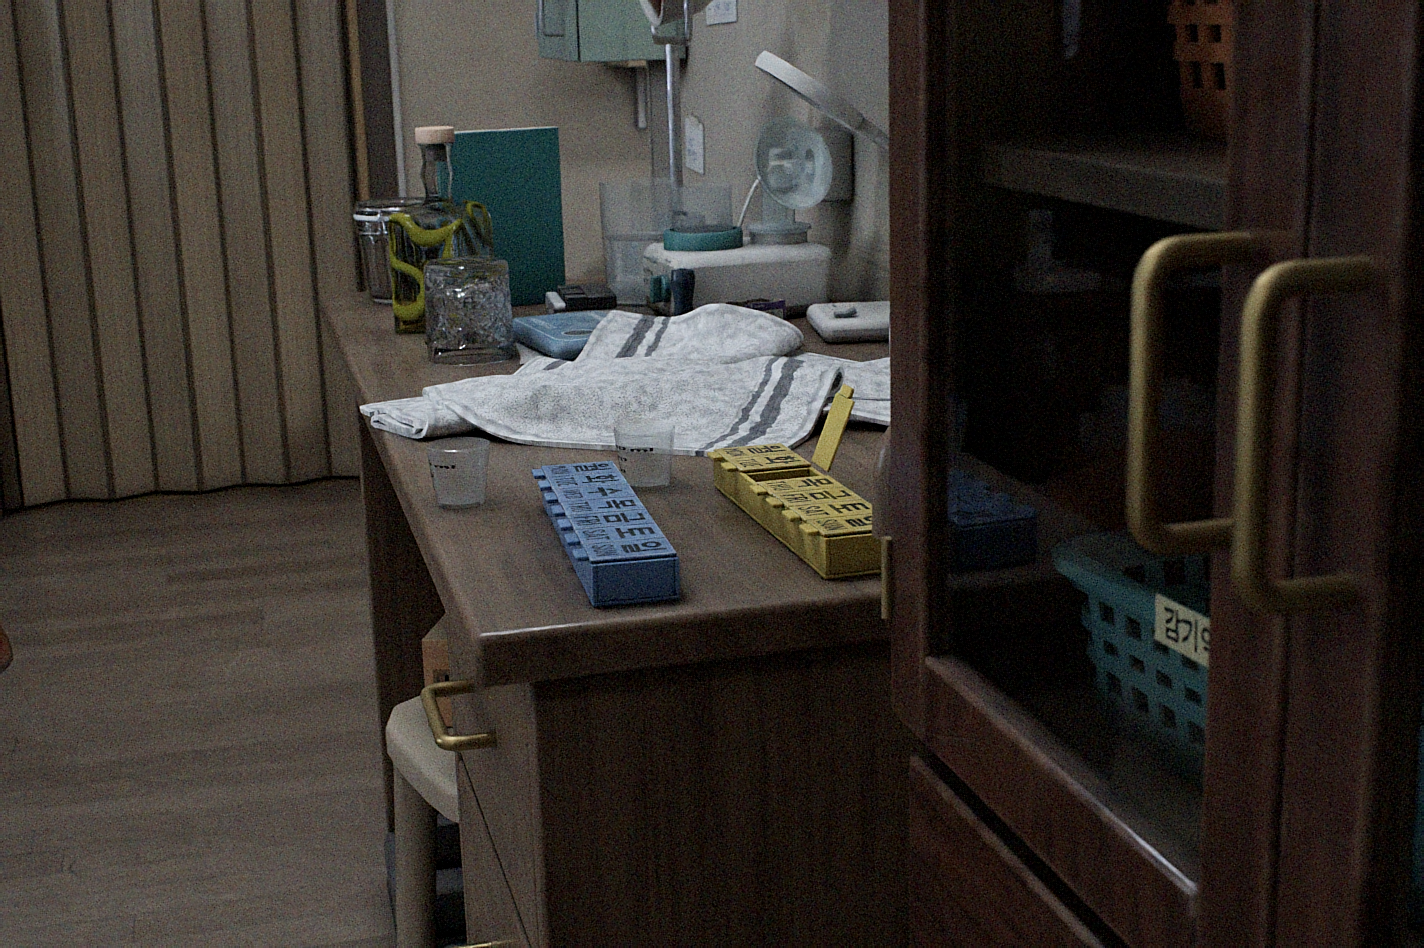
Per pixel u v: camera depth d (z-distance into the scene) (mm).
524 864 1092
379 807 2591
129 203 4161
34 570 3759
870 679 1058
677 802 1044
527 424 1414
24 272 4122
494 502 1242
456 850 2321
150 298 4207
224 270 4247
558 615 1006
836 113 1736
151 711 2974
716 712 1038
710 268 1888
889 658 1058
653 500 1236
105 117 4096
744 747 1047
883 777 1074
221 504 4231
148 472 4299
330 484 4385
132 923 2275
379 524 2236
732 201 2525
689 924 1064
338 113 4199
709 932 1068
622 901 1049
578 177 4305
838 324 1776
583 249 4346
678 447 1364
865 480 1273
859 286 2055
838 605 1026
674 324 1736
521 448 1393
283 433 4318
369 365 1739
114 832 2532
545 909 1039
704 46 2594
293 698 3014
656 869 1050
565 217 4318
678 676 1027
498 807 1190
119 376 4216
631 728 1027
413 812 1762
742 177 2467
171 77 4091
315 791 2650
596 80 4265
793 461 1217
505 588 1056
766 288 1912
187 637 3326
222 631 3353
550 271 2069
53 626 3406
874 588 1038
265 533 3984
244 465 4358
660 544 1038
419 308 1891
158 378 4251
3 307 4105
